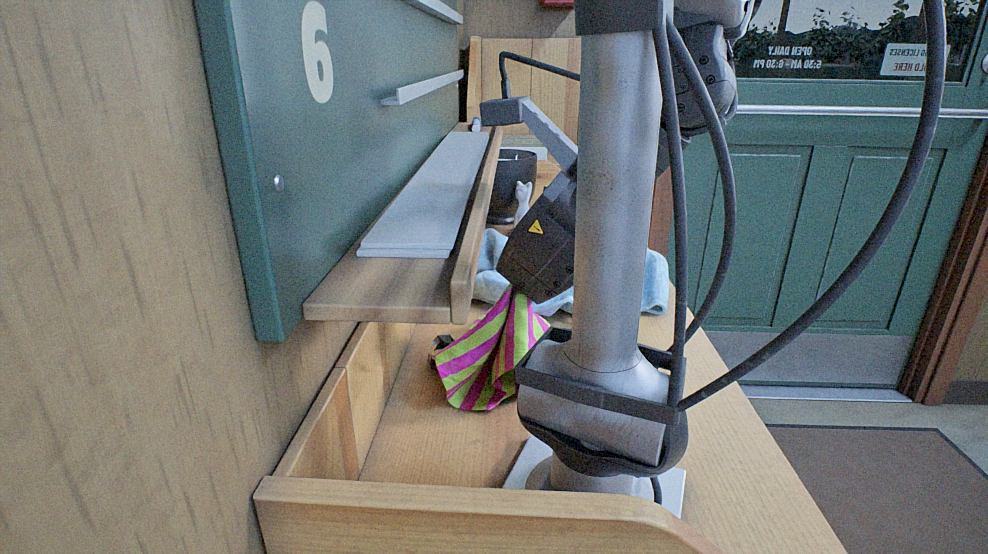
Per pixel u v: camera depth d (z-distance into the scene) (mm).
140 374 212
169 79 225
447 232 429
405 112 629
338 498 303
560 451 391
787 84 1522
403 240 411
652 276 800
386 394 583
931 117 214
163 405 227
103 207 190
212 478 266
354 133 432
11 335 155
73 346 178
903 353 1832
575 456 382
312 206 346
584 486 388
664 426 345
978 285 1625
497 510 295
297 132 319
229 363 281
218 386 271
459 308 324
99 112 187
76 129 177
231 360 283
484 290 786
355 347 468
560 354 381
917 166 221
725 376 300
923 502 1403
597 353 349
